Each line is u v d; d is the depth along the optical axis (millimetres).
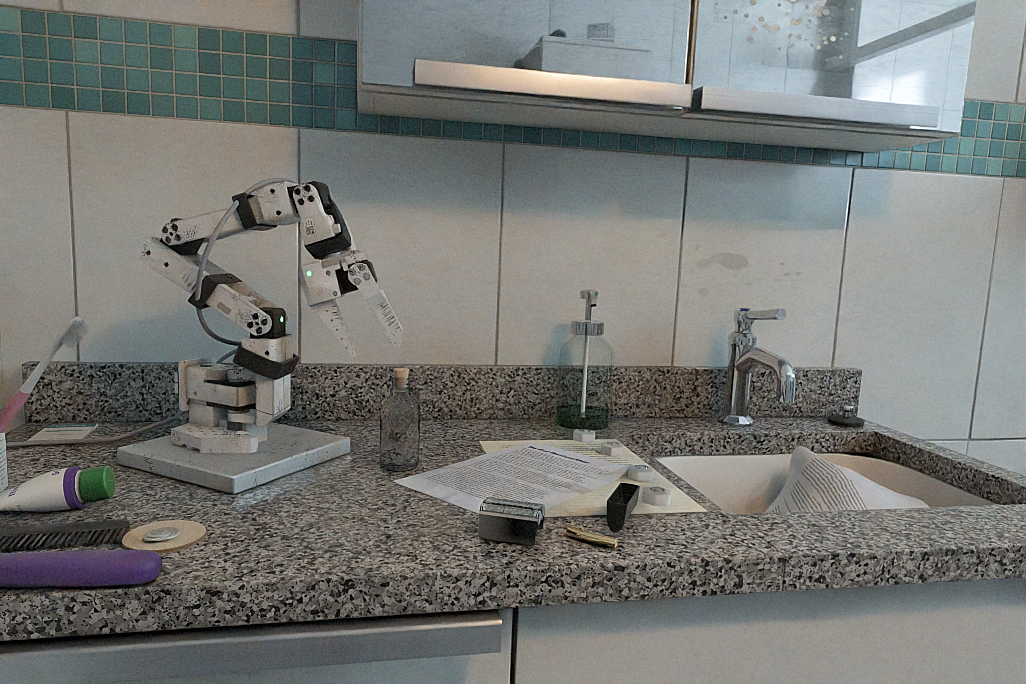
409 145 889
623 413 977
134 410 852
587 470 732
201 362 745
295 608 477
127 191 834
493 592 504
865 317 1051
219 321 875
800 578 552
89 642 454
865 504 786
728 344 959
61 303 838
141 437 791
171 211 846
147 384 851
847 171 1012
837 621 595
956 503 833
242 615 471
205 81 834
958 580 582
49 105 807
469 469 723
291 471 686
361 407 905
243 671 467
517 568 506
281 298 885
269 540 535
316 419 896
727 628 575
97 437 784
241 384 706
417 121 887
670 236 973
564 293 956
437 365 925
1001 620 629
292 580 475
